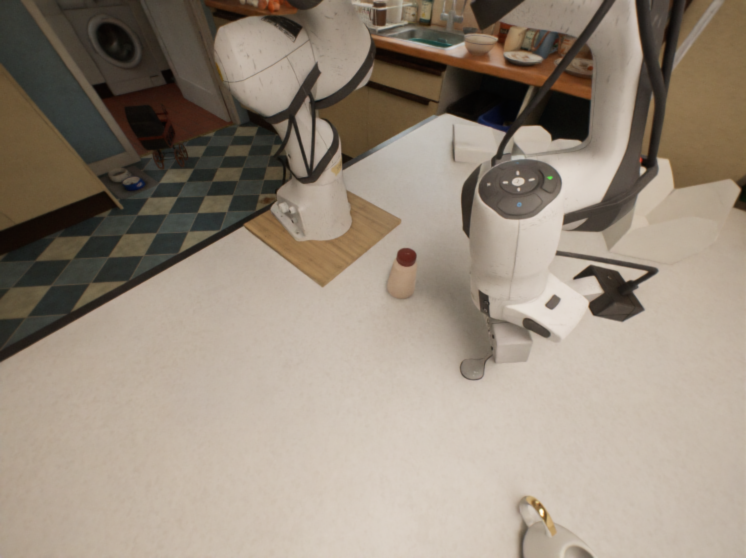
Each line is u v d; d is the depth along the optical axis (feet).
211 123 9.143
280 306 1.809
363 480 1.243
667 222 1.856
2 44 5.074
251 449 1.303
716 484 1.277
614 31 0.665
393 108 5.461
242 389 1.473
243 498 1.189
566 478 1.273
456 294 1.919
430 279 1.997
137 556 1.069
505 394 1.502
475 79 5.539
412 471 1.270
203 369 1.533
